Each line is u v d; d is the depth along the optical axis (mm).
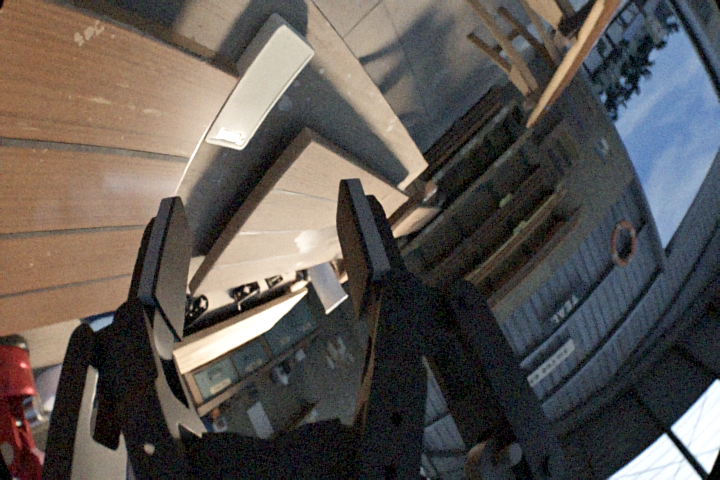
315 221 418
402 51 1599
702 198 2035
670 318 2569
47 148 61
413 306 69
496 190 3837
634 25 4329
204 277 297
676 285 2523
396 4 1214
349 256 95
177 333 70
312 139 246
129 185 125
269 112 234
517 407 54
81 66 58
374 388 50
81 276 127
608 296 3262
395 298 70
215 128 182
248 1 135
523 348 3888
